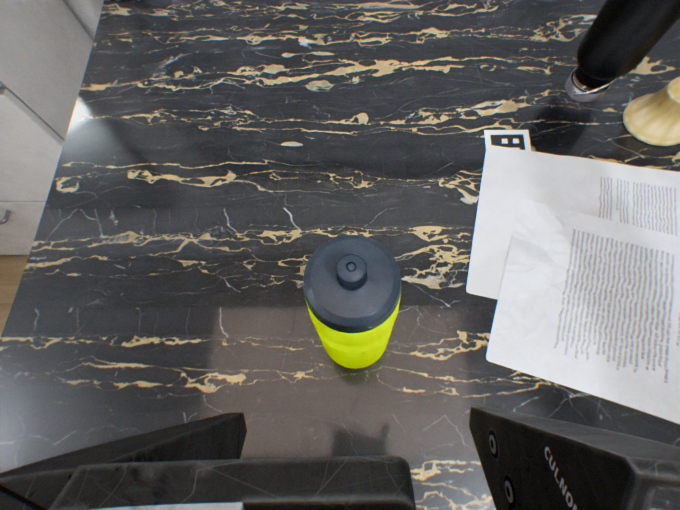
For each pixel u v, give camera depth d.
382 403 0.467
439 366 0.479
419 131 0.598
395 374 0.478
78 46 0.926
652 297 0.494
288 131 0.609
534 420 0.118
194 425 0.128
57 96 0.861
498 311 0.498
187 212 0.568
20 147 0.882
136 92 0.648
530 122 0.594
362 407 0.467
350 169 0.581
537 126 0.591
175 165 0.597
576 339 0.482
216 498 0.062
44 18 0.842
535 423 0.111
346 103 0.623
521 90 0.615
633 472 0.069
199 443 0.119
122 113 0.635
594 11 0.661
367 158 0.586
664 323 0.483
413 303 0.507
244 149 0.601
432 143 0.590
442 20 0.673
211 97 0.638
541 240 0.527
